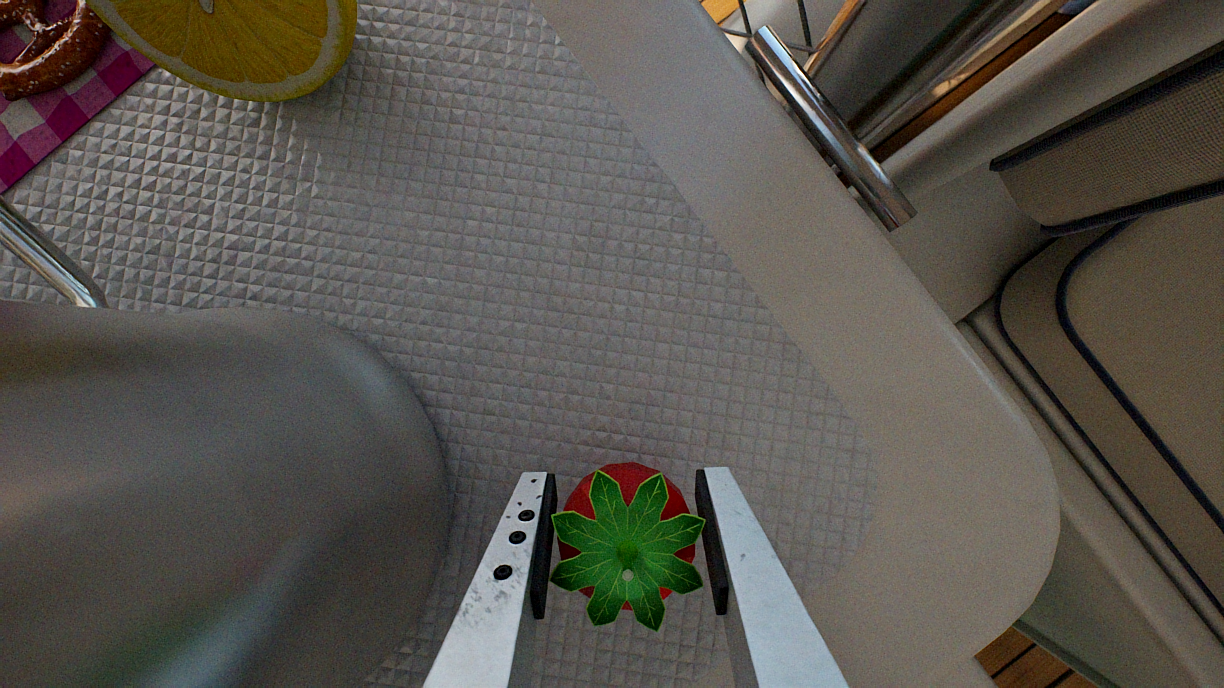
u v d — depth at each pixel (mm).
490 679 84
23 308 77
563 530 113
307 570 85
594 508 114
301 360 116
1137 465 330
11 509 50
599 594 113
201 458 73
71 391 64
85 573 54
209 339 99
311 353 123
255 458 83
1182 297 304
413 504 126
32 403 59
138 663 56
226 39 133
